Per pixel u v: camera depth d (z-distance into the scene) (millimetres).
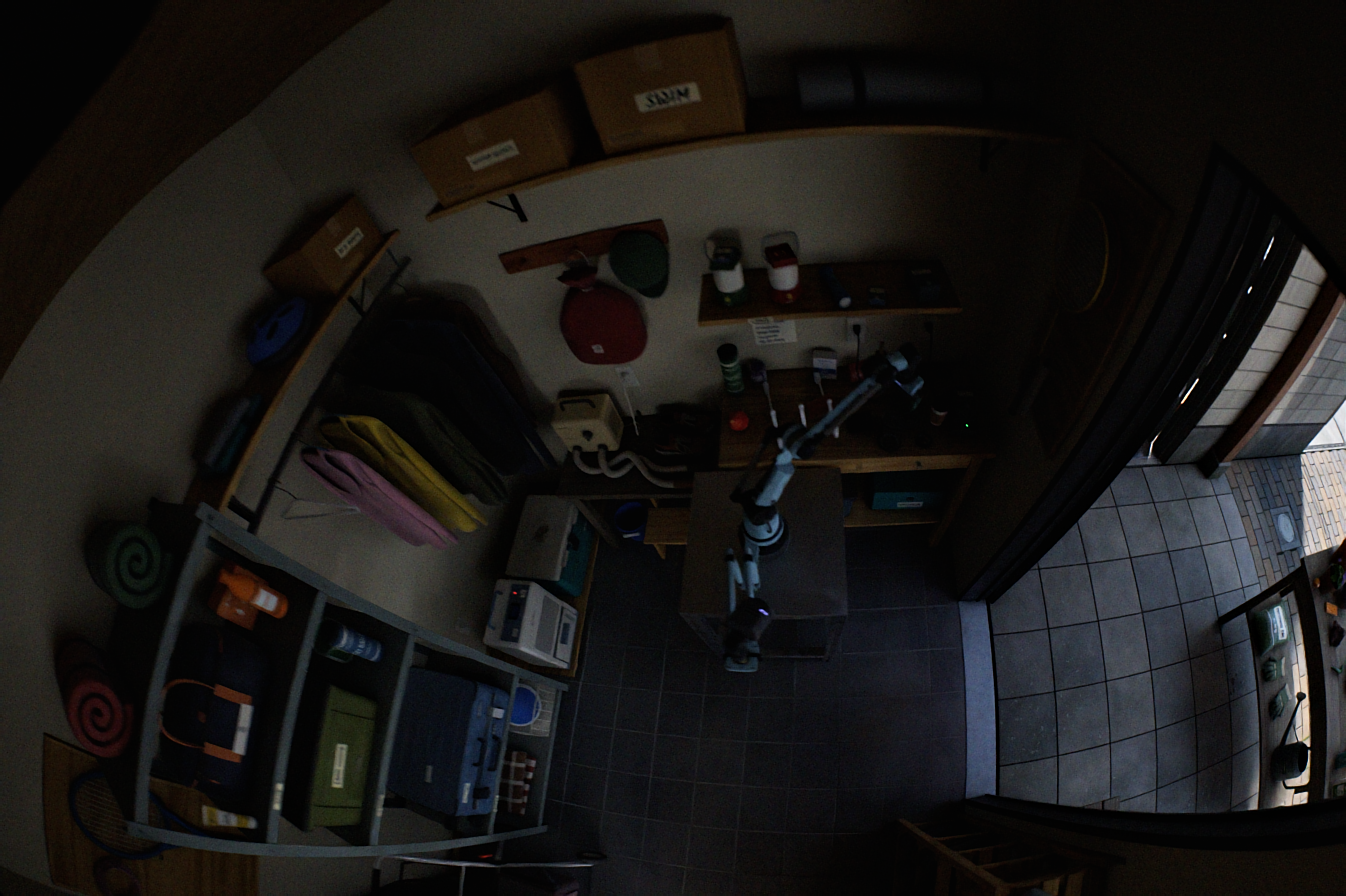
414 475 1396
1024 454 1278
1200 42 211
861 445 1548
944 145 989
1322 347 835
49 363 432
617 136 893
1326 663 509
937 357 1641
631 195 1267
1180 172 406
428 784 1314
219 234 931
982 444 1432
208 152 802
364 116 1008
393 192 1250
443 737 1410
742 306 1351
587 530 2466
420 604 1861
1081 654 1608
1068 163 755
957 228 1191
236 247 1005
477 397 1567
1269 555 1338
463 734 1406
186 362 887
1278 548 1318
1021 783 1406
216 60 318
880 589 2074
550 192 1269
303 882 899
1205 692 1215
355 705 1028
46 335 410
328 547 1422
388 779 1339
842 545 1409
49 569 420
